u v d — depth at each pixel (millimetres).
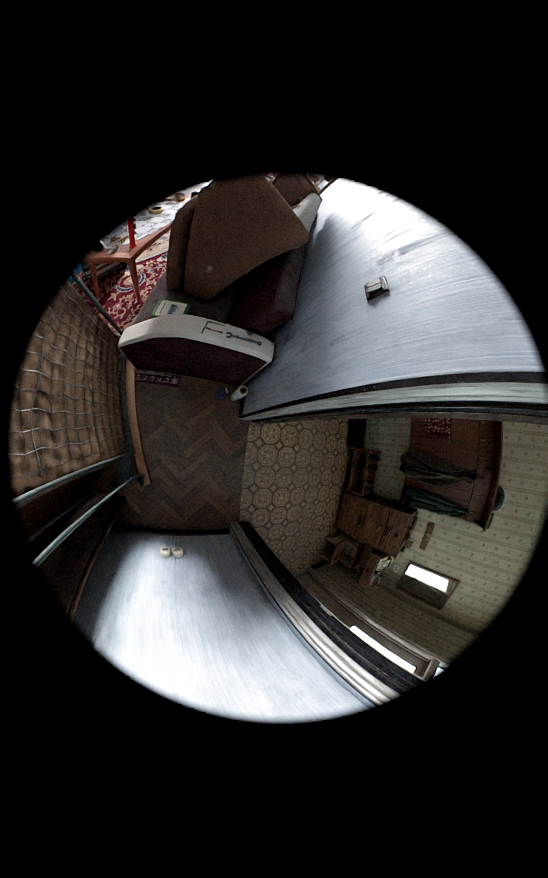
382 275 251
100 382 467
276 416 938
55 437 197
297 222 207
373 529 1534
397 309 244
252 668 224
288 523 1615
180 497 1056
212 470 1179
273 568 801
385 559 1352
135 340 446
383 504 1529
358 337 359
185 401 1023
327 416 765
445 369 180
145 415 876
